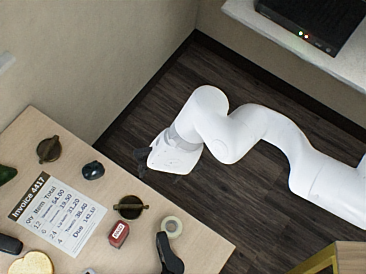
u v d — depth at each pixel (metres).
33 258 1.189
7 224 1.243
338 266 1.275
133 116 2.236
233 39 2.248
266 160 2.181
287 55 2.109
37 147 1.330
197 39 2.414
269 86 2.354
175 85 2.323
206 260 1.235
